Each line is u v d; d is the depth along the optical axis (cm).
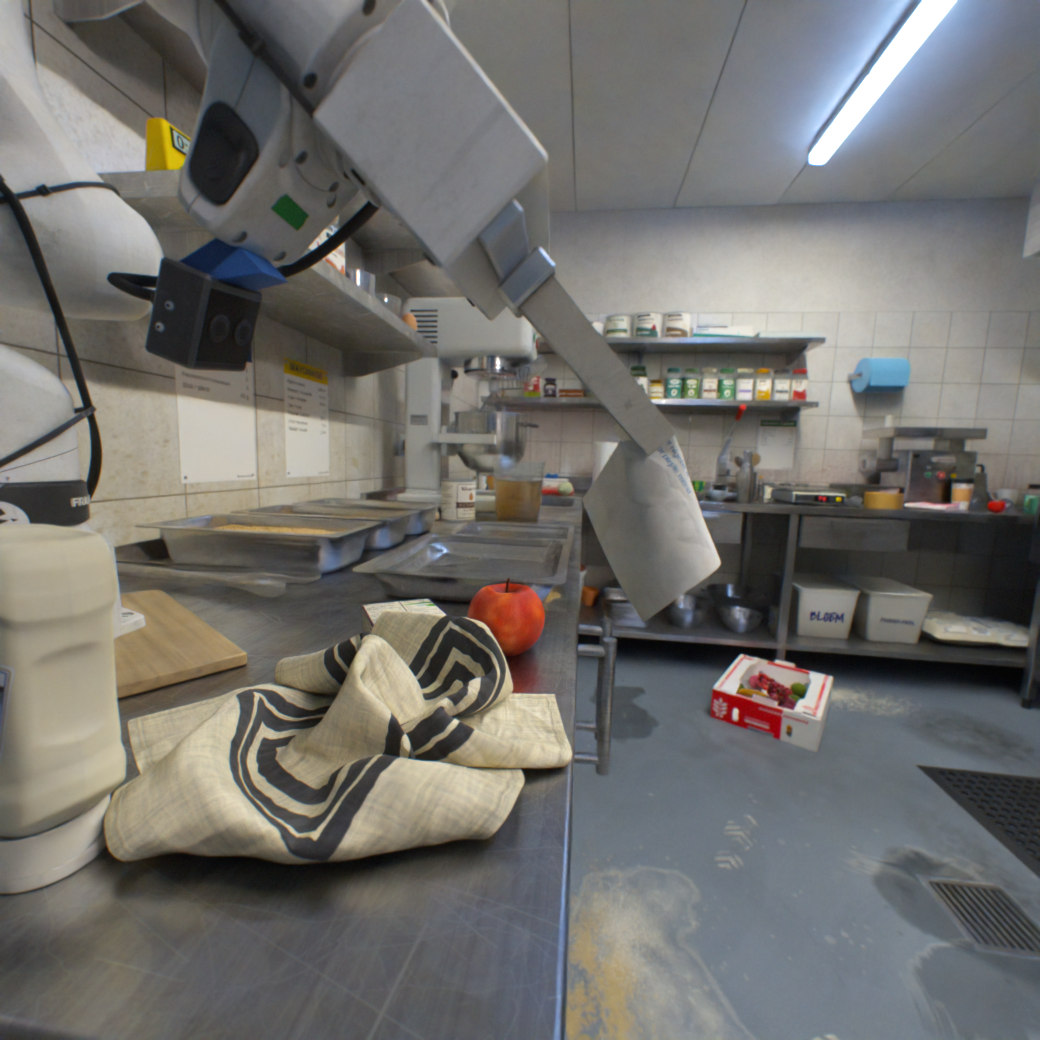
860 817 154.2
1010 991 103.7
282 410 114.5
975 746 196.4
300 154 20.4
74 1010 15.9
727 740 194.9
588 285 305.0
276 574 68.3
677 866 133.1
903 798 163.8
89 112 68.0
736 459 287.5
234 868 21.5
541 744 29.3
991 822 152.4
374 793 22.3
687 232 294.2
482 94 14.8
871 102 194.0
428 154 15.3
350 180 22.1
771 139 229.2
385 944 18.4
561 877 21.6
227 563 74.2
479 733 28.2
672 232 295.2
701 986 102.7
